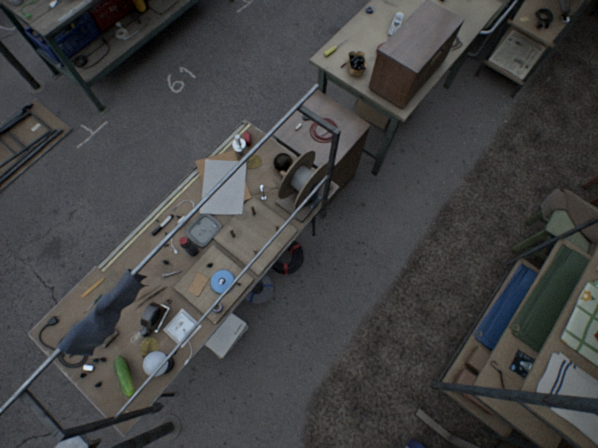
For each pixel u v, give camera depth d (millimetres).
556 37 2475
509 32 3043
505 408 1736
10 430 2191
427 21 1915
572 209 2205
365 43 2237
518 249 2519
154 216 1859
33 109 2962
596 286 1518
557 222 2189
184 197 1899
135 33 2864
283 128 2193
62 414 2225
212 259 1770
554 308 1890
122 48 2814
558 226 2181
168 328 1664
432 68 2032
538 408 1368
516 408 1736
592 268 1552
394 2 2357
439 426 2176
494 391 1538
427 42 1866
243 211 1860
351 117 2221
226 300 1704
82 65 2741
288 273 2509
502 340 1842
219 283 1607
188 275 1743
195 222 1844
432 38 1875
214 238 1812
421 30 1893
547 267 1970
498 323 2260
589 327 1458
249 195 1889
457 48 2224
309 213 1854
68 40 2690
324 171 1725
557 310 1886
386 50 1846
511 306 2296
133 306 1711
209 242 1817
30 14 2279
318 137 2162
